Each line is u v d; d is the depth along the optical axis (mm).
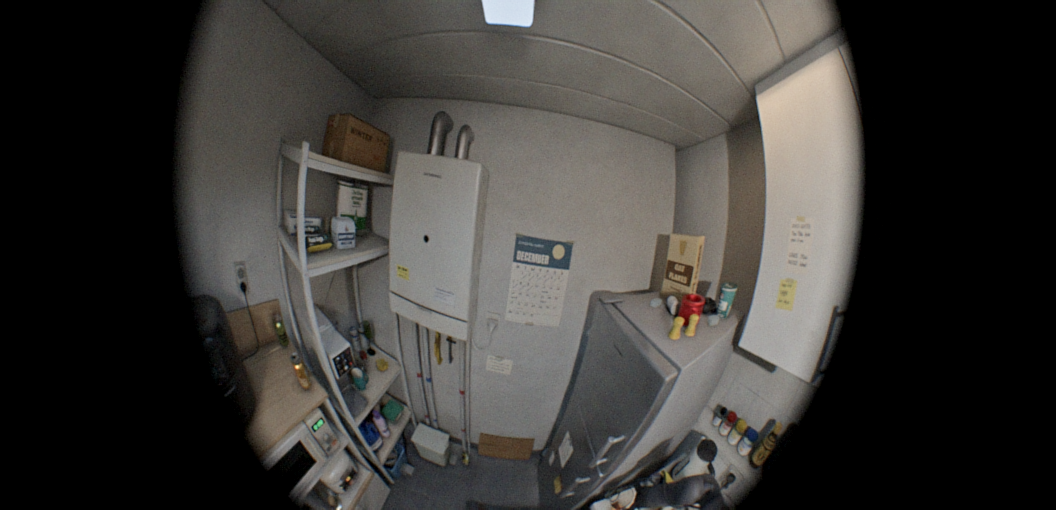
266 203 220
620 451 182
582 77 691
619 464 163
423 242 748
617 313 603
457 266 738
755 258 267
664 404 197
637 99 715
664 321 463
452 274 734
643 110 784
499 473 529
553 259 959
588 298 934
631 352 398
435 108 1045
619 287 936
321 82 549
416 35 556
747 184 405
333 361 283
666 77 517
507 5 378
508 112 1037
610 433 278
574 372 880
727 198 565
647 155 1010
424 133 1031
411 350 894
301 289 386
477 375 884
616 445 215
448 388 865
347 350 395
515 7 382
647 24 366
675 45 374
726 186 581
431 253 743
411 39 568
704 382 182
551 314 928
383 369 680
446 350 902
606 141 1019
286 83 294
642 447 166
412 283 728
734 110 414
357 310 843
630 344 419
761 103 191
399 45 591
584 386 599
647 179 995
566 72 686
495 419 831
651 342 383
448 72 786
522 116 1034
